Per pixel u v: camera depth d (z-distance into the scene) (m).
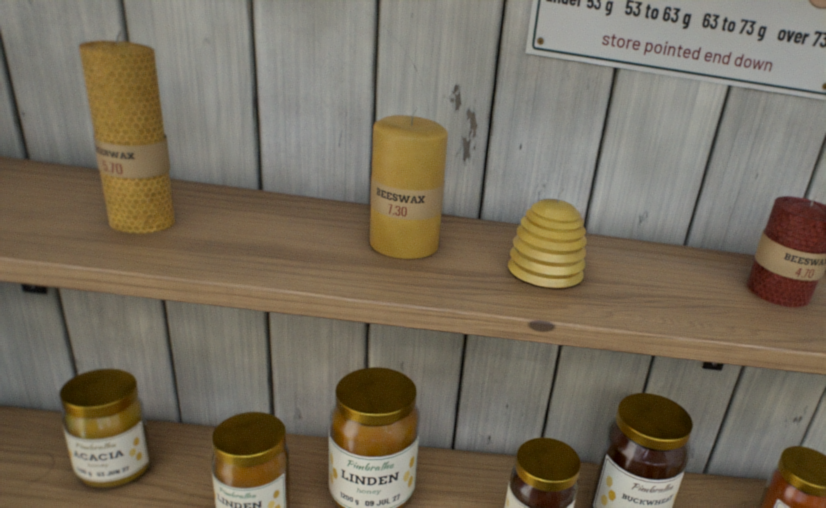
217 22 0.601
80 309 0.741
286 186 0.678
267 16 0.600
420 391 0.808
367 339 0.779
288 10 0.598
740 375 0.814
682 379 0.812
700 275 0.656
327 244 0.591
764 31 0.615
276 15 0.600
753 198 0.699
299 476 0.770
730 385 0.818
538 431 0.844
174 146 0.654
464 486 0.796
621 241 0.701
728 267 0.684
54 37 0.603
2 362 0.771
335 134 0.654
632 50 0.620
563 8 0.601
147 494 0.715
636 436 0.704
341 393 0.683
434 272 0.576
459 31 0.610
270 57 0.617
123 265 0.508
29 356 0.768
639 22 0.608
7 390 0.790
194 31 0.604
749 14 0.608
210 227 0.585
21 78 0.620
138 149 0.524
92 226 0.554
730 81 0.636
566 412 0.830
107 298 0.735
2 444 0.744
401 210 0.565
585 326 0.537
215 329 0.757
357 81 0.630
